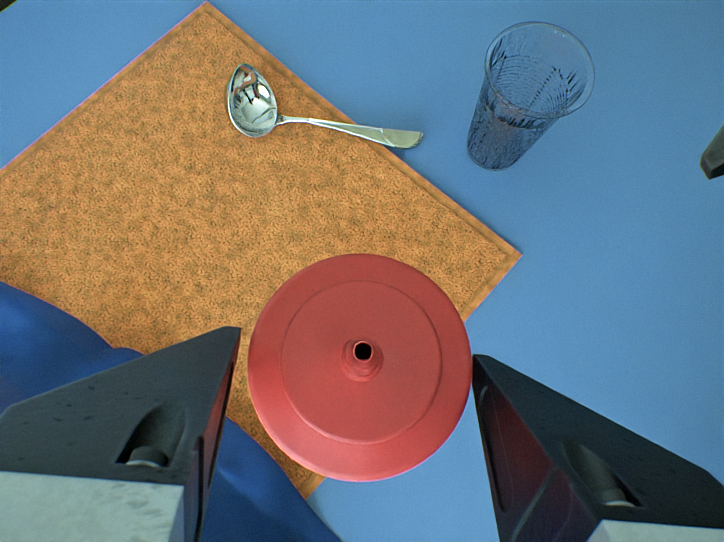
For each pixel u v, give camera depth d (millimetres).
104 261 452
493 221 479
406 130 499
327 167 482
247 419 424
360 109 502
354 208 473
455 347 135
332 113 496
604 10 542
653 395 445
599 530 82
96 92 492
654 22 541
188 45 508
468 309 454
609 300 465
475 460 427
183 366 112
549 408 119
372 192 477
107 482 73
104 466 78
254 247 460
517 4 540
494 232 476
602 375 448
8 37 507
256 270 455
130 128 484
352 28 525
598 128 507
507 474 117
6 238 453
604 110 513
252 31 519
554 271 469
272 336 135
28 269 447
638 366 451
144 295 446
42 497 70
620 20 540
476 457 427
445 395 132
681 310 465
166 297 446
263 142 486
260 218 467
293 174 479
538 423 112
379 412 121
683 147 506
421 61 518
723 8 549
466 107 507
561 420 115
